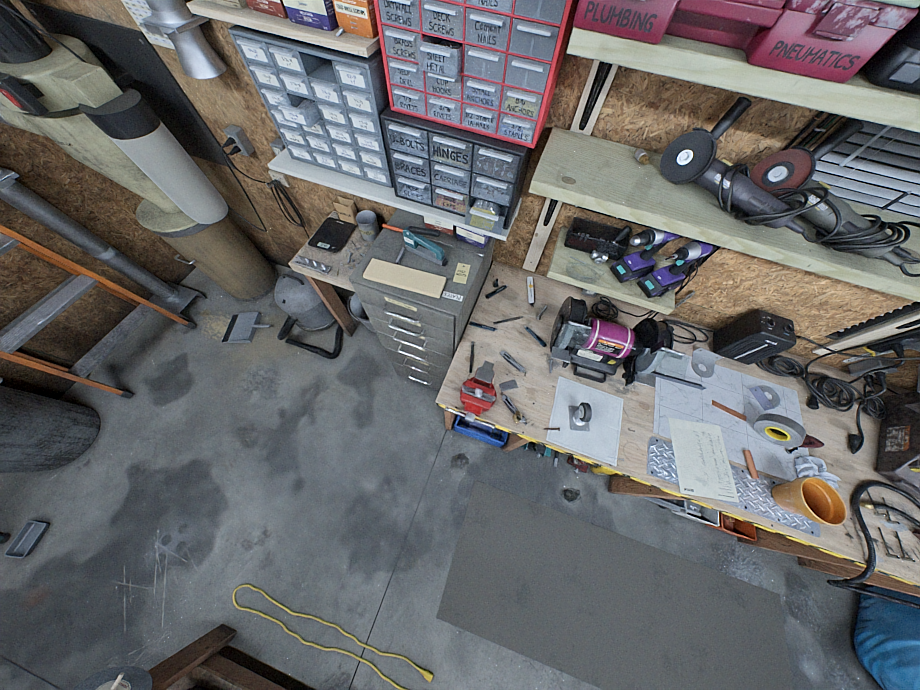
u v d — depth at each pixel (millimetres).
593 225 1145
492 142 847
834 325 1167
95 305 1918
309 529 1660
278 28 774
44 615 1442
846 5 400
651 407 1220
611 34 503
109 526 1615
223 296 2319
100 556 1555
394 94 863
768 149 796
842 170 802
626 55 523
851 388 1316
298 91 941
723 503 1070
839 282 1019
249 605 1500
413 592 1561
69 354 1878
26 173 1507
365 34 764
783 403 1262
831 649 1557
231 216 2080
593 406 1206
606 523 1759
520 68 780
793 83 485
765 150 800
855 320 1118
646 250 1024
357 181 1156
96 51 1265
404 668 1429
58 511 1633
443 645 1474
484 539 1684
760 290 1147
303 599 1523
